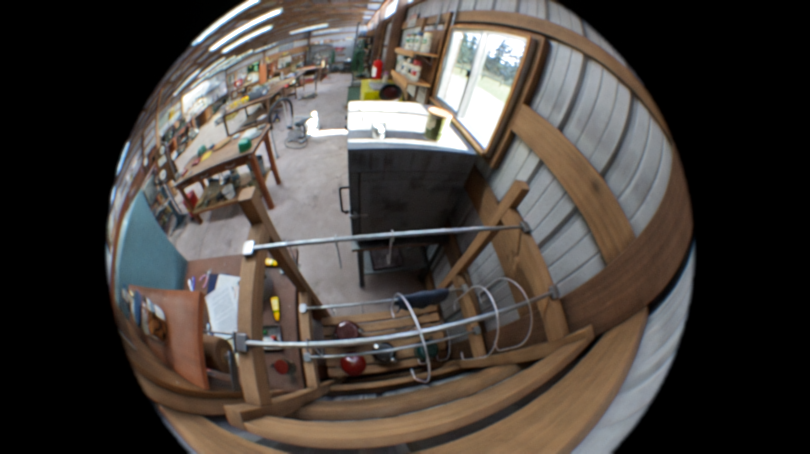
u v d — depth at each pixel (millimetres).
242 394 237
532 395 254
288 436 139
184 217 1832
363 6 2063
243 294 301
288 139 3019
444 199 1055
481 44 537
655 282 96
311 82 5626
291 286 856
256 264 342
